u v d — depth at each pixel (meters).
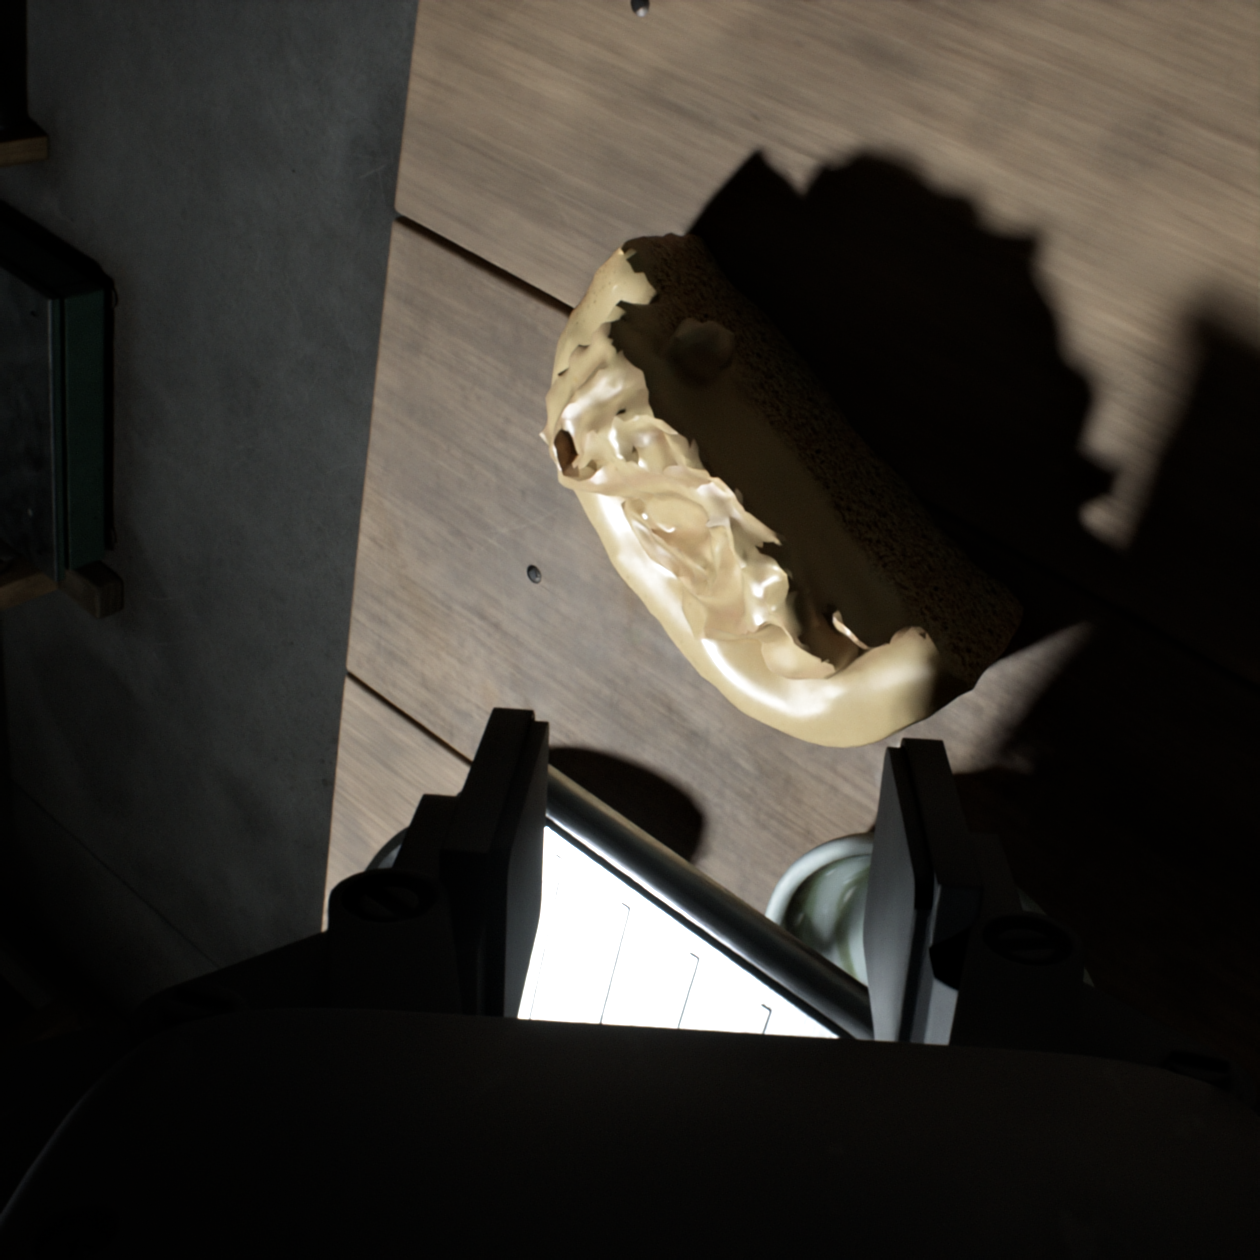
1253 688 0.320
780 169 0.338
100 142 1.932
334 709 2.065
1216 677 0.322
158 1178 0.101
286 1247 0.095
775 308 0.352
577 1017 0.295
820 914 0.393
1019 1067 0.125
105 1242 0.097
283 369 1.875
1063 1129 0.116
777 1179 0.106
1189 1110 0.121
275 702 2.143
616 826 0.276
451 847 0.159
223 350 1.932
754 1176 0.106
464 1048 0.120
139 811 2.496
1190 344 0.299
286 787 2.205
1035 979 0.150
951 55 0.306
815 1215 0.102
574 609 0.425
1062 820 0.357
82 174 1.978
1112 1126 0.117
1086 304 0.309
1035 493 0.331
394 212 1.671
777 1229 0.100
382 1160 0.104
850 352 0.345
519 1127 0.109
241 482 2.007
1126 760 0.341
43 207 2.056
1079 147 0.298
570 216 0.377
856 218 0.332
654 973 0.277
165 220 1.909
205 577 2.135
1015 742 0.356
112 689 2.404
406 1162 0.104
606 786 0.443
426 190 0.402
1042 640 0.343
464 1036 0.122
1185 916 0.346
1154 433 0.310
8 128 2.042
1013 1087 0.122
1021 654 0.347
